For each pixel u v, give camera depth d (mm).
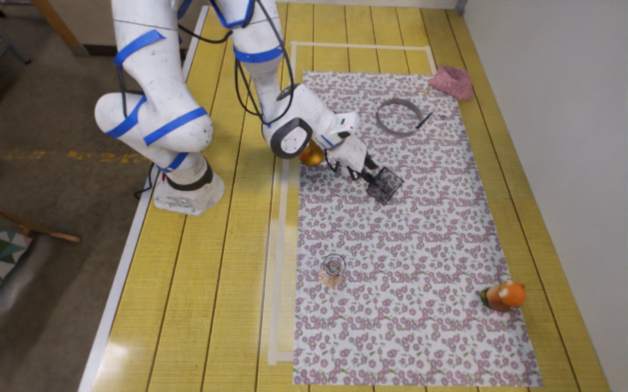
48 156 2013
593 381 715
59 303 1575
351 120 687
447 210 922
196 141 598
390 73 1215
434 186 963
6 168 1958
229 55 1238
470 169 999
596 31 763
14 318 1534
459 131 1078
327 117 692
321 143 729
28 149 2035
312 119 674
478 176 987
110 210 1839
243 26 541
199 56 1229
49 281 1627
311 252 844
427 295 798
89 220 1803
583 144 791
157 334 733
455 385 701
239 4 526
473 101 1155
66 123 2154
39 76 2372
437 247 864
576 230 806
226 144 1018
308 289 795
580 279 791
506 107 1100
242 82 1164
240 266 820
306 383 693
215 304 771
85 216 1815
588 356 741
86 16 2197
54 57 2483
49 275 1642
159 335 732
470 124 1098
